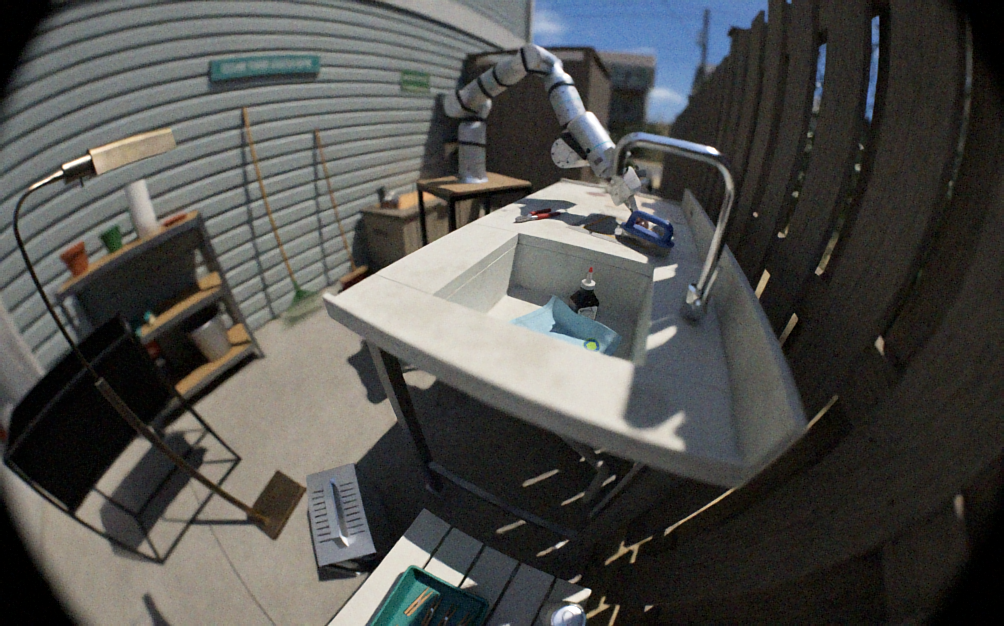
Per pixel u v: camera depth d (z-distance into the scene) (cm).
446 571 39.4
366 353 157.2
